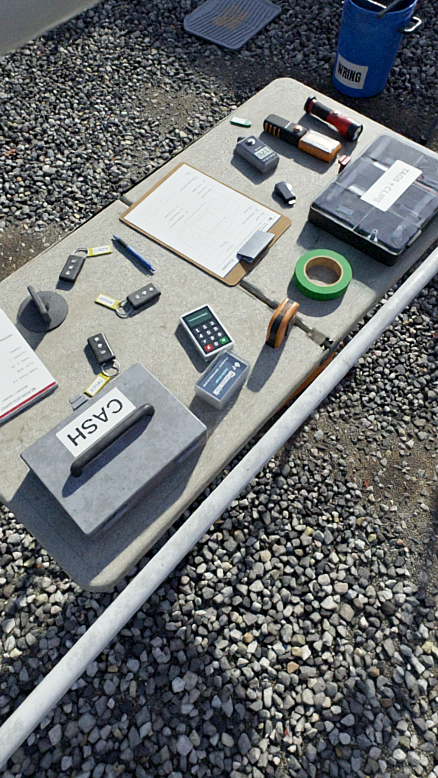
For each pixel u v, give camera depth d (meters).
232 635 1.398
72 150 2.304
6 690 1.345
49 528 0.803
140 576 0.536
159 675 1.362
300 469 1.624
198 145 1.218
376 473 1.605
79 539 0.795
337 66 2.418
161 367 0.937
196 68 2.584
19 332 0.974
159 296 1.009
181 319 0.966
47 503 0.821
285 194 1.125
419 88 2.491
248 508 1.563
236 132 1.238
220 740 1.300
